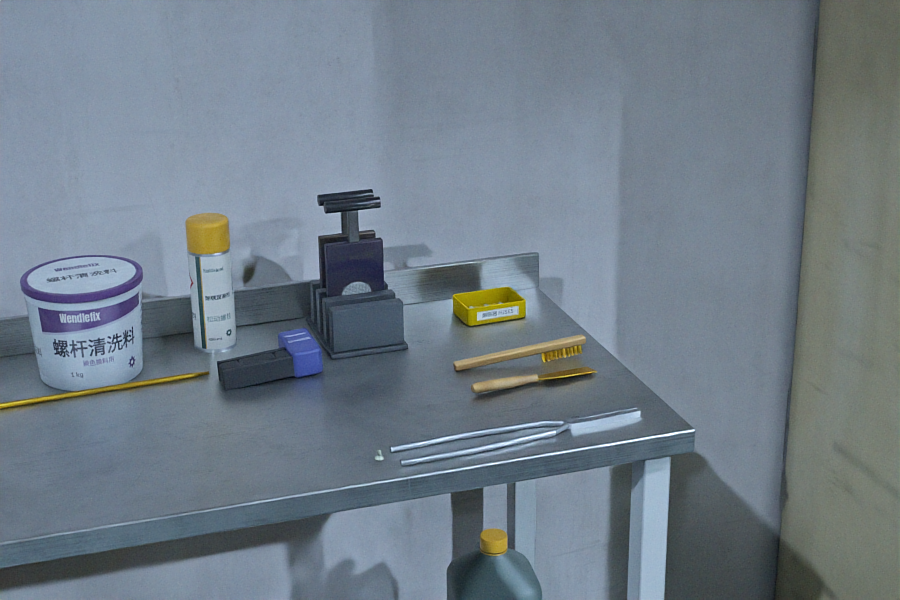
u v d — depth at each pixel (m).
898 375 2.484
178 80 2.277
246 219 2.387
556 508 2.764
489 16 2.400
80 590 2.515
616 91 2.515
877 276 2.507
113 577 2.526
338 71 2.352
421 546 2.699
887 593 2.596
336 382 2.153
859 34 2.468
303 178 2.393
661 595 2.113
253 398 2.105
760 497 2.907
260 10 2.281
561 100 2.489
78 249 2.317
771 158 2.655
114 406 2.086
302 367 2.161
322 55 2.335
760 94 2.604
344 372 2.185
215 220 2.209
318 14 2.311
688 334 2.726
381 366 2.204
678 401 2.769
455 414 2.049
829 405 2.705
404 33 2.365
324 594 2.669
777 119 2.632
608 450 1.964
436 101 2.420
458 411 2.057
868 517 2.626
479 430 1.982
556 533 2.783
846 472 2.677
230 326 2.262
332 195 2.258
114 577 2.527
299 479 1.878
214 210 2.365
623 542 2.839
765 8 2.551
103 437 1.995
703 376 2.768
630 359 2.704
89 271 2.159
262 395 2.114
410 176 2.450
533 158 2.509
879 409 2.551
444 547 2.715
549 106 2.486
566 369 2.185
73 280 2.125
